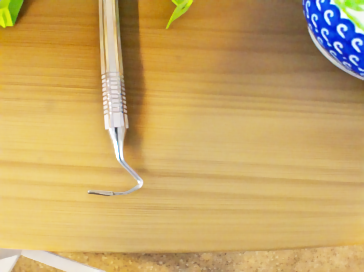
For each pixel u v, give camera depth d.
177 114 0.155
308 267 1.033
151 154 0.146
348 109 0.174
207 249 0.138
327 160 0.162
